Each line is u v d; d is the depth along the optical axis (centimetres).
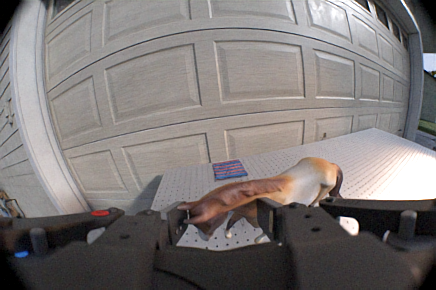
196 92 62.1
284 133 74.9
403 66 64.9
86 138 59.7
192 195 45.8
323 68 63.0
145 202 80.2
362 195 28.3
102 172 68.9
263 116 69.8
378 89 73.2
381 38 52.8
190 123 66.5
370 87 71.1
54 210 50.2
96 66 47.2
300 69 62.9
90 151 62.9
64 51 36.9
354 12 45.3
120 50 47.7
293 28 53.1
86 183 69.9
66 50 37.2
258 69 60.9
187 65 56.6
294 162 56.9
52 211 50.3
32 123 33.2
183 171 62.1
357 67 63.7
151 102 60.2
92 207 78.0
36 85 32.4
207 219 7.3
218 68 59.2
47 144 46.0
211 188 48.6
